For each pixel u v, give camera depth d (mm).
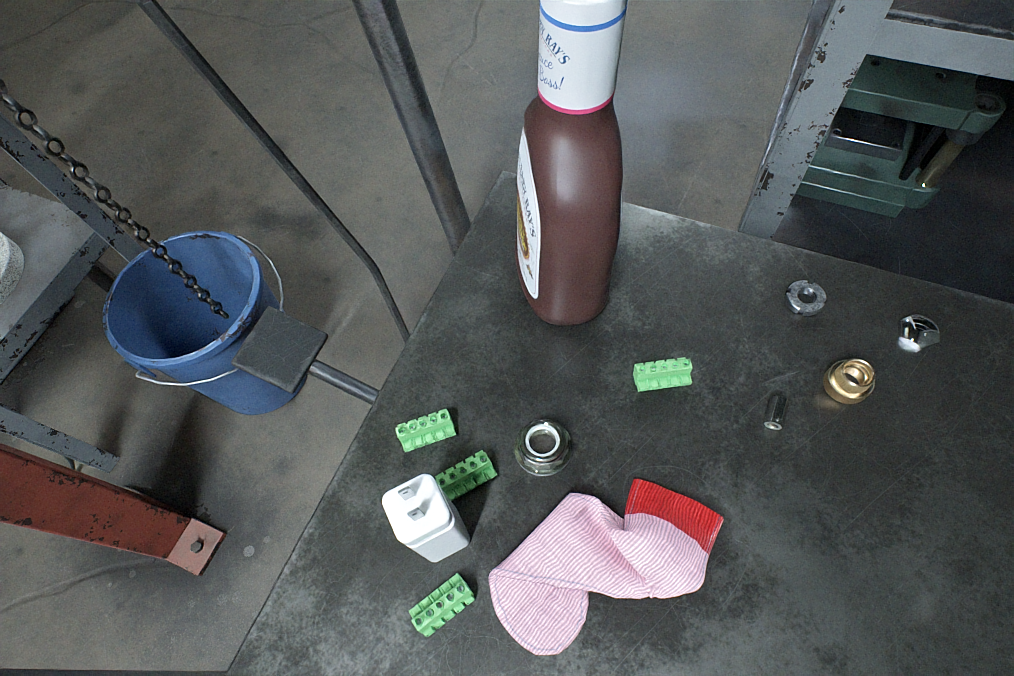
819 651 350
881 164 954
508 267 488
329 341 1077
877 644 350
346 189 1236
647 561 355
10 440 1041
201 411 1035
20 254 823
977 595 357
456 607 367
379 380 1034
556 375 442
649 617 366
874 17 593
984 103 806
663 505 385
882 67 843
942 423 404
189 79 1436
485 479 403
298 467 976
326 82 1390
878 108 839
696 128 1233
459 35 1426
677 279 471
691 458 407
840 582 366
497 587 375
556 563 369
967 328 433
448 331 466
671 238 488
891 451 398
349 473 422
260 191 1253
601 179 333
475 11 1461
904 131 950
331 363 1057
